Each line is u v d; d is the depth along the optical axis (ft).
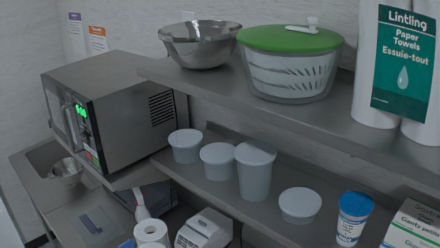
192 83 2.841
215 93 2.640
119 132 3.712
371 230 2.609
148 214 4.425
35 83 7.091
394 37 1.705
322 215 2.849
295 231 2.710
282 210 2.952
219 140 4.092
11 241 8.265
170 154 3.869
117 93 3.546
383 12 1.692
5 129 6.818
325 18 2.701
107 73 4.083
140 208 4.368
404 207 2.223
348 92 2.541
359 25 1.905
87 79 3.943
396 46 1.718
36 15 6.570
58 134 4.612
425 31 1.544
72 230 4.859
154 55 4.699
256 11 3.195
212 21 3.446
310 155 3.364
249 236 4.500
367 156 1.865
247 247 4.505
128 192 5.236
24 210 7.672
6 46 6.271
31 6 6.397
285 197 3.107
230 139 4.100
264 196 3.141
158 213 5.040
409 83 1.742
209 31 3.422
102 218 5.118
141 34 4.751
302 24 2.889
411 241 1.992
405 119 1.904
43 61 7.076
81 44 6.404
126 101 3.658
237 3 3.323
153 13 4.374
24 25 6.437
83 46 6.360
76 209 5.306
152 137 4.072
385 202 2.829
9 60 6.436
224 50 2.965
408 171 1.685
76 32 6.408
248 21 3.313
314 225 2.750
